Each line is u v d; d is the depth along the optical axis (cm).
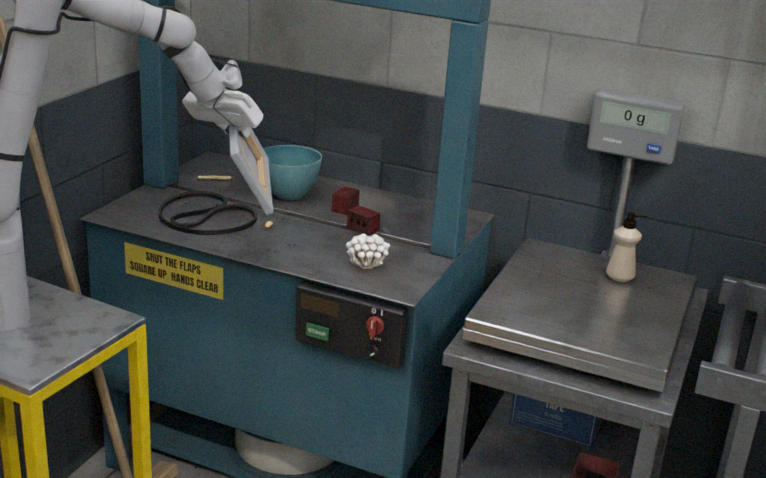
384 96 284.5
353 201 277.4
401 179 292.0
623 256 246.4
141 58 270.0
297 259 248.4
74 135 262.1
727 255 261.8
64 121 257.1
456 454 239.6
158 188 284.1
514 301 236.0
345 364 247.1
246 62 298.4
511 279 246.5
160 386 275.3
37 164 236.3
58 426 283.6
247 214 271.6
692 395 280.2
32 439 192.2
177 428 306.7
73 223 269.7
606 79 257.7
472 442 316.0
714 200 258.0
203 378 267.8
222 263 251.0
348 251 247.3
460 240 255.4
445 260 253.6
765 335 230.0
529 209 279.4
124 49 273.8
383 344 236.0
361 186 295.8
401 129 286.1
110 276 267.8
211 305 257.4
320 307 239.4
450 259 254.3
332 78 289.0
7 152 190.5
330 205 281.1
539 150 271.9
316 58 288.7
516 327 224.6
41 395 191.2
